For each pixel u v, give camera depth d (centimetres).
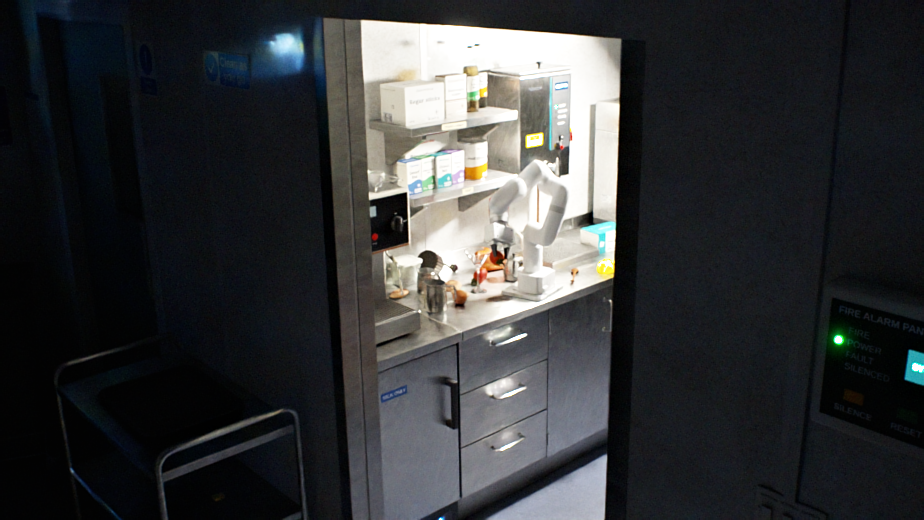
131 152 503.9
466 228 438.4
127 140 501.0
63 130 434.9
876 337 148.4
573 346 409.9
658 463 198.2
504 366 382.0
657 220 184.9
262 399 329.7
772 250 167.2
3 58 449.7
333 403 293.5
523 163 423.7
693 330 184.0
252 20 281.0
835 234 157.6
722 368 180.8
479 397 375.8
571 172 480.1
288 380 312.3
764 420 176.1
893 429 149.4
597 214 487.2
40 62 425.3
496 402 383.5
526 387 387.7
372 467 300.8
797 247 163.4
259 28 279.0
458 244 437.2
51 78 426.3
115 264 429.4
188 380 332.1
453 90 387.7
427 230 422.0
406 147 384.6
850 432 155.4
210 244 334.1
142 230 380.9
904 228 148.5
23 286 427.0
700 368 184.7
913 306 143.3
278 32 271.7
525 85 414.0
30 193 472.3
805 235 161.5
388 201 337.5
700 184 175.6
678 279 184.1
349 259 276.8
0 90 451.4
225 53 296.1
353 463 295.0
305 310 294.0
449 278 415.3
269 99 283.2
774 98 160.6
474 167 402.7
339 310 278.4
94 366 470.2
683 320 185.4
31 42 431.1
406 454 354.7
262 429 298.1
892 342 146.5
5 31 447.6
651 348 193.0
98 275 449.7
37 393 426.9
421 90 374.4
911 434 147.3
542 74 420.0
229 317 335.2
